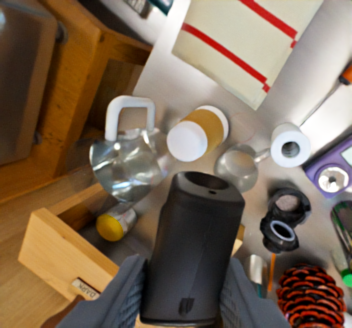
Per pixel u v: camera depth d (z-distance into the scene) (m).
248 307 0.073
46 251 0.308
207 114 0.261
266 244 0.291
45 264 0.324
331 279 0.321
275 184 0.330
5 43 0.256
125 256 0.466
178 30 0.282
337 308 0.300
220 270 0.091
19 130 0.357
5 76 0.282
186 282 0.087
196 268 0.085
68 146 0.439
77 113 0.393
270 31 0.248
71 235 0.291
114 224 0.387
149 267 0.102
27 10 0.254
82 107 0.393
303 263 0.357
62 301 0.416
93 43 0.322
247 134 0.312
